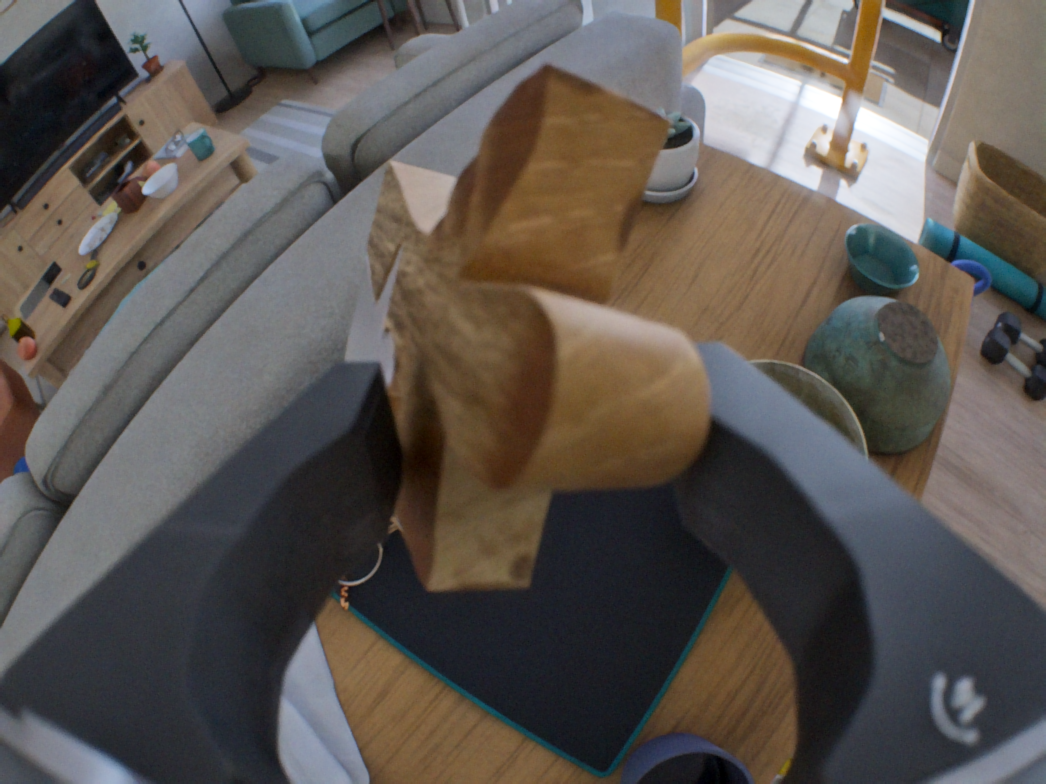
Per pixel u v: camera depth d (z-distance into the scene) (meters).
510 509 0.106
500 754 0.333
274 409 0.502
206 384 0.497
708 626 0.355
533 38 0.742
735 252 0.514
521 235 0.088
